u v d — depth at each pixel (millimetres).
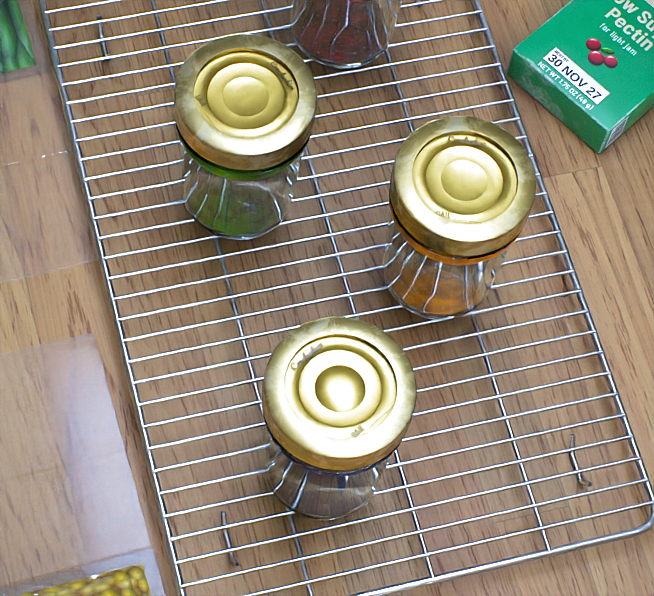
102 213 1040
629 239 1061
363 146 1052
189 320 1015
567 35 1087
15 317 1007
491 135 941
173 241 1036
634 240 1061
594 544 961
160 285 1023
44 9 1078
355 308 1010
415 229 923
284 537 946
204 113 937
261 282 1029
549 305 1038
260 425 972
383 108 1086
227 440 986
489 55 1109
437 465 989
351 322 888
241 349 1010
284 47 954
